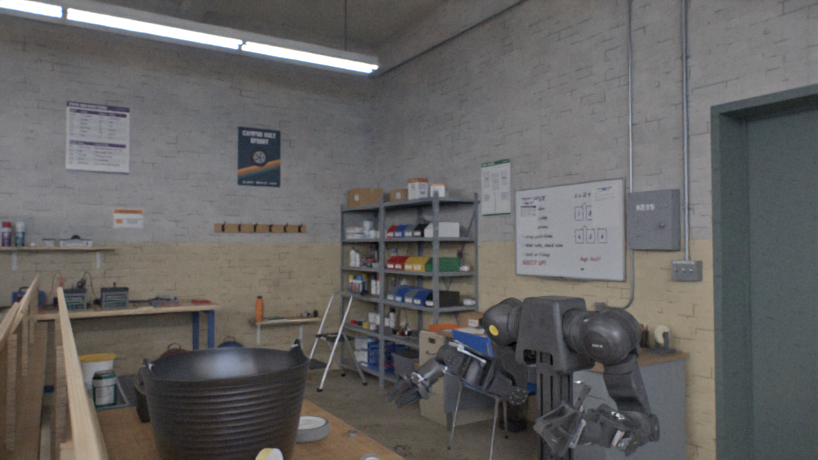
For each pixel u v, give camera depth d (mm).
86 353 5033
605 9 3883
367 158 6555
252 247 5831
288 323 6013
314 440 1350
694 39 3340
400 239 5248
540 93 4393
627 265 3710
